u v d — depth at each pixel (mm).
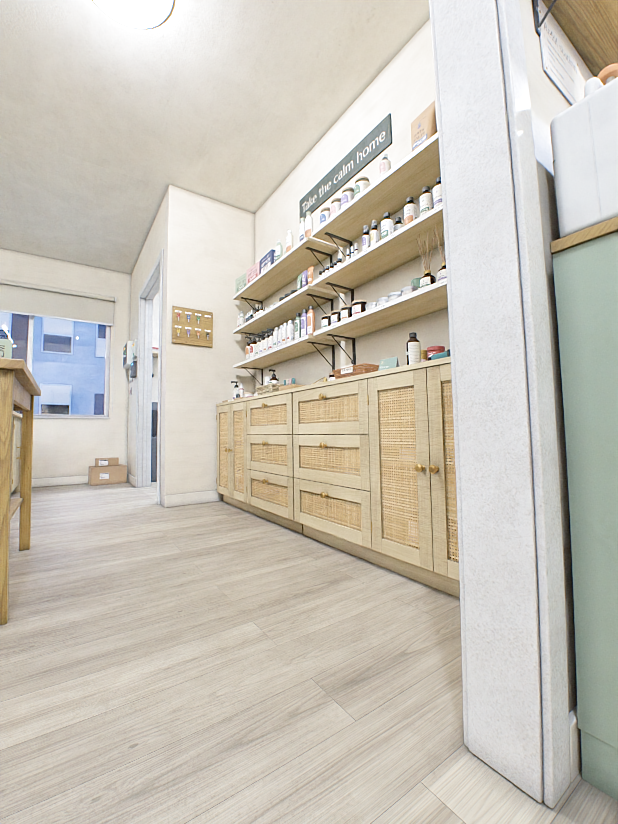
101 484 3963
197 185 2933
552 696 515
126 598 1219
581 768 562
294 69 1980
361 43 1844
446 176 675
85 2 1614
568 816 491
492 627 581
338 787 550
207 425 2964
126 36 1775
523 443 551
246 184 2937
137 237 3697
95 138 2416
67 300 4128
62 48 1816
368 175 2072
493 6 599
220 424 2909
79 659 881
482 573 599
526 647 537
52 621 1064
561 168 602
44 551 1715
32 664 858
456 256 655
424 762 590
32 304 3934
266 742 637
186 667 852
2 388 1079
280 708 719
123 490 3575
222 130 2390
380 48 1870
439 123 697
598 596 541
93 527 2160
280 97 2154
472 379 624
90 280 4291
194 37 1795
